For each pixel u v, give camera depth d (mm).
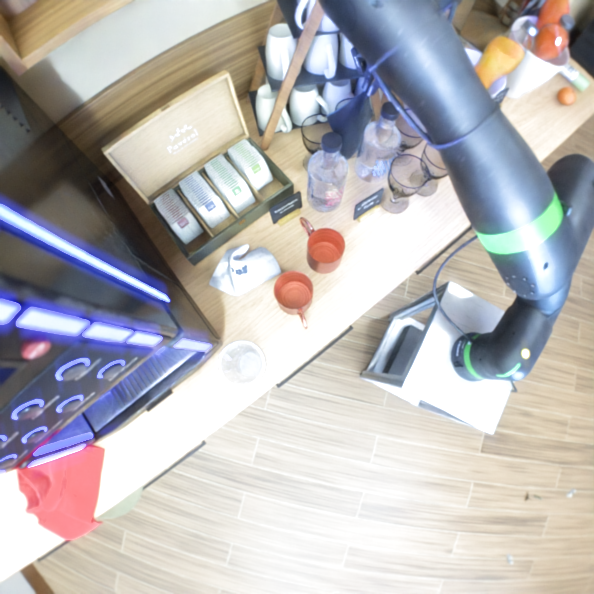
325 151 592
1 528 623
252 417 1576
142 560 1407
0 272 155
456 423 1568
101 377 365
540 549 1406
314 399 1595
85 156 636
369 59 309
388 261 777
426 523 1463
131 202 809
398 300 1697
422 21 253
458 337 935
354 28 280
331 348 1646
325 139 579
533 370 1620
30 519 635
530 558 1397
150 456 682
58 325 223
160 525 1454
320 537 1453
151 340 390
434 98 304
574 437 1538
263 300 757
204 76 720
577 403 1578
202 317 694
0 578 585
